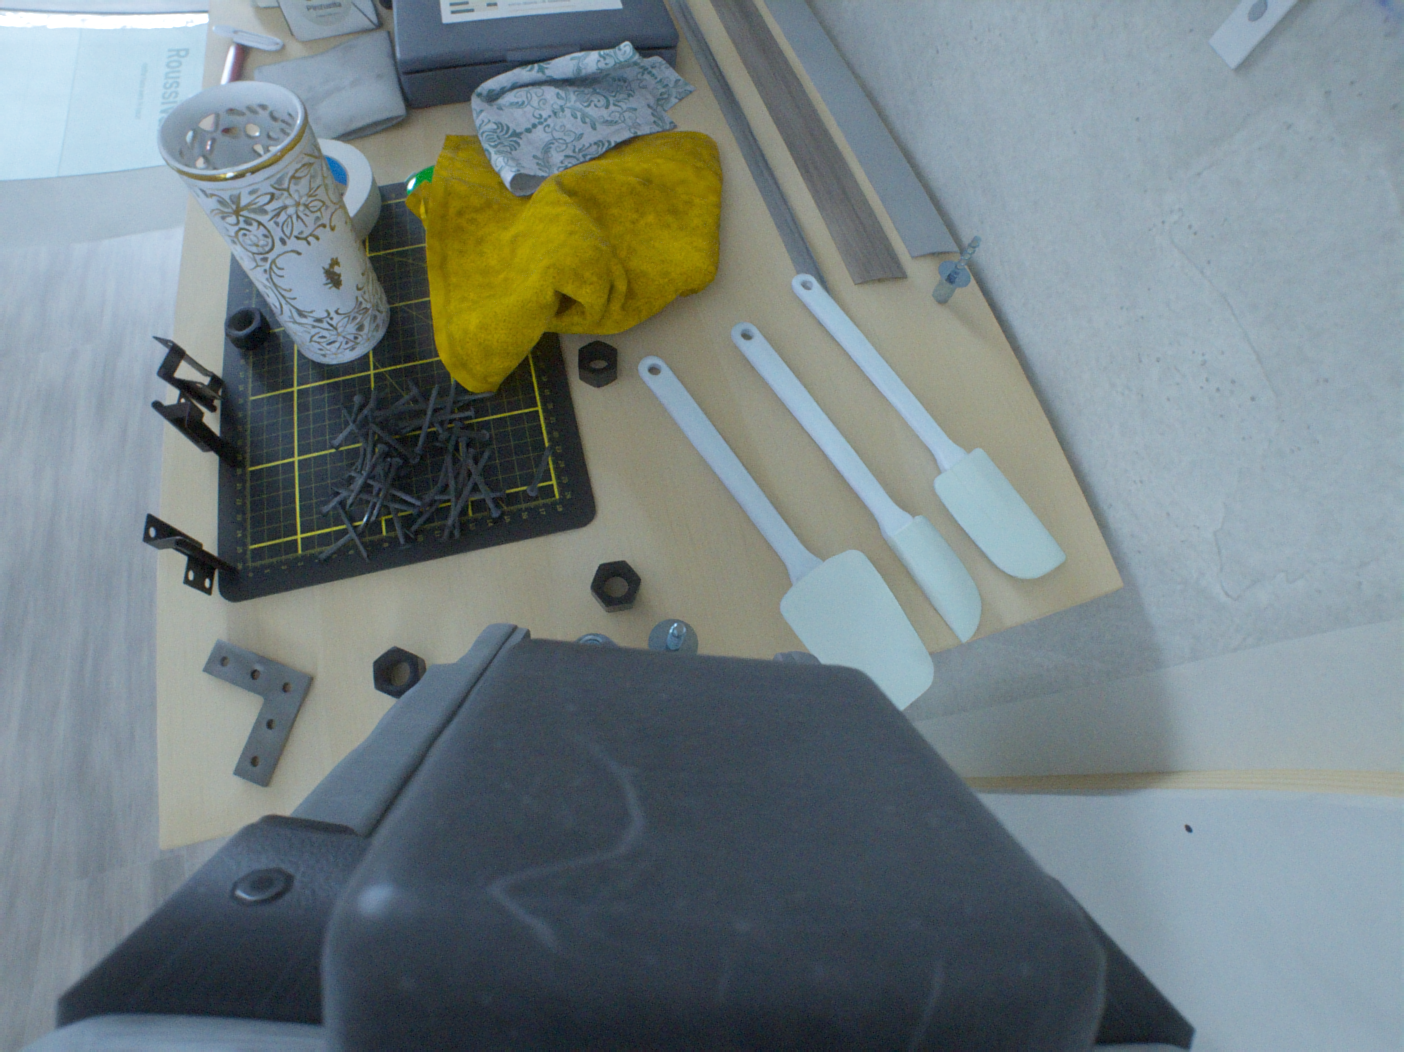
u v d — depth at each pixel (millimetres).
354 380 382
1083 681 481
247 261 297
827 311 434
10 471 1049
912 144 541
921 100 512
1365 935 260
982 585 386
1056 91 379
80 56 1455
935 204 534
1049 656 517
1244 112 278
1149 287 354
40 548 1007
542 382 397
